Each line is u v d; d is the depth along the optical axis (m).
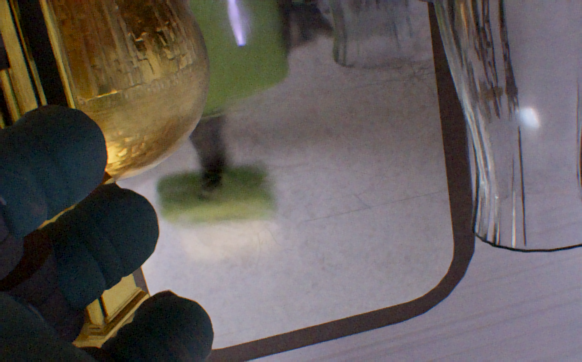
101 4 0.323
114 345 0.126
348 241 0.527
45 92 0.278
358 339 0.650
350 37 0.473
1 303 0.053
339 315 0.549
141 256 0.125
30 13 0.268
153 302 0.133
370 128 0.498
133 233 0.123
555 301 0.673
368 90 0.488
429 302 0.558
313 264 0.530
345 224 0.522
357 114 0.493
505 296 0.662
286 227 0.516
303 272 0.531
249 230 0.513
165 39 0.336
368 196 0.517
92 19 0.321
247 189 0.501
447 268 0.548
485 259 0.649
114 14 0.324
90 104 0.325
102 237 0.120
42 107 0.114
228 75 0.470
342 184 0.510
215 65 0.467
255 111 0.482
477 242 0.643
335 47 0.474
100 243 0.120
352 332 0.558
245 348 0.549
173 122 0.348
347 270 0.536
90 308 0.278
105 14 0.323
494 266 0.652
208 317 0.134
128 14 0.327
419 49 0.483
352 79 0.483
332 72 0.480
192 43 0.351
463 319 0.662
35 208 0.103
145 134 0.340
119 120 0.331
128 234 0.122
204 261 0.516
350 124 0.495
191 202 0.499
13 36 0.248
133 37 0.327
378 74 0.485
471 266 0.648
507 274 0.657
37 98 0.258
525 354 0.683
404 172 0.514
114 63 0.324
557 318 0.678
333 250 0.528
